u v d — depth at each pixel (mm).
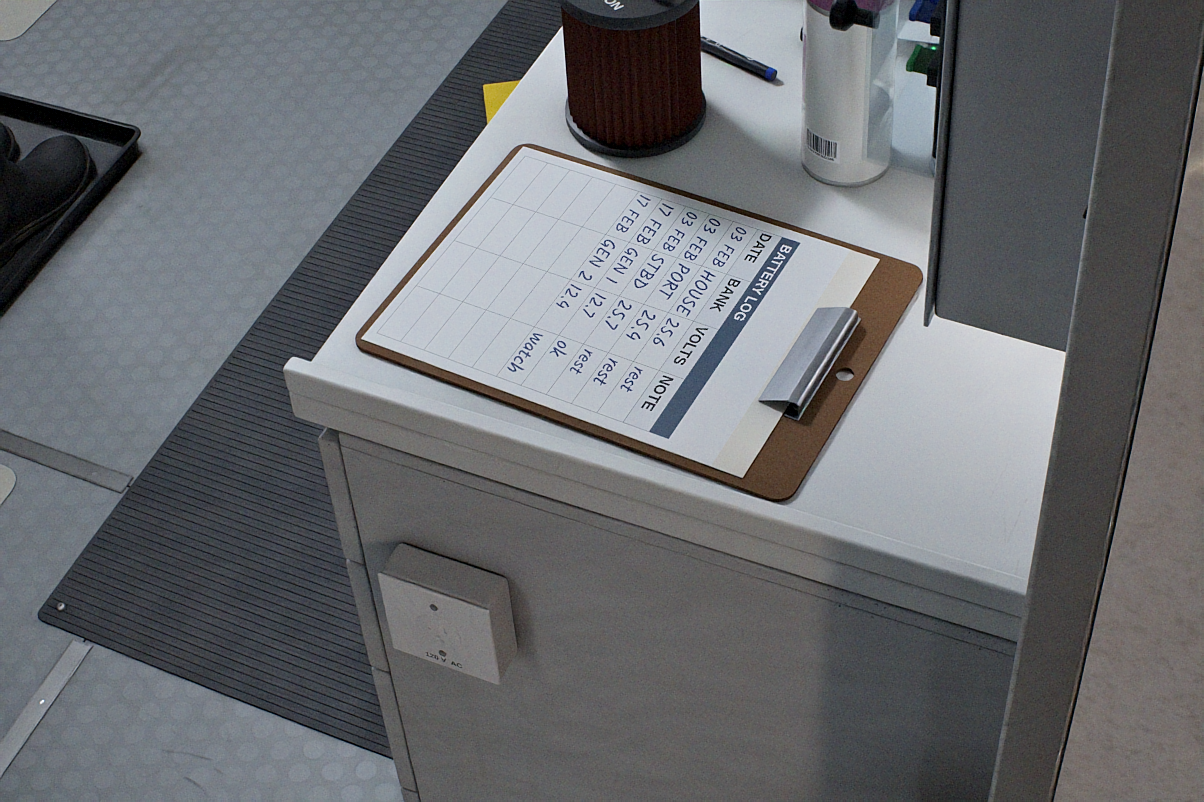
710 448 1268
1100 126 733
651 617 1327
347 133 2855
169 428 2478
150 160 2835
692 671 1352
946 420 1282
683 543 1257
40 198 2709
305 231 2716
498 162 1469
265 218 2738
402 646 1418
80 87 2962
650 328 1341
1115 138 732
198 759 2143
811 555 1214
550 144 1481
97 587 2304
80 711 2189
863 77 1367
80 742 2160
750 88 1518
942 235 1041
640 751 1452
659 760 1450
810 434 1274
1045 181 987
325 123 2873
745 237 1398
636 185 1439
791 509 1209
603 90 1431
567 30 1421
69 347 2582
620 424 1284
